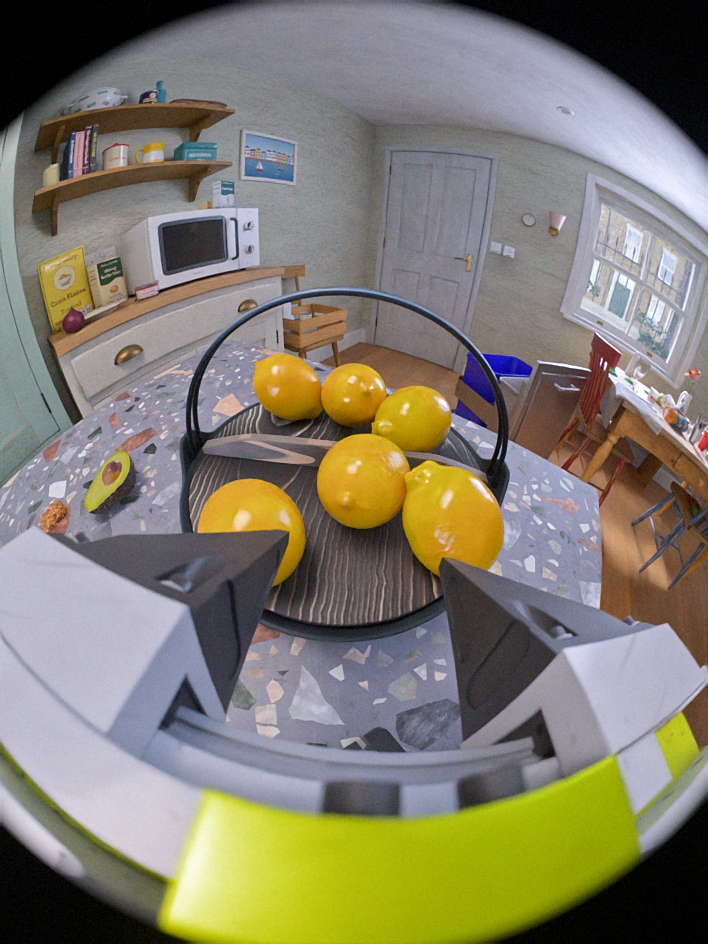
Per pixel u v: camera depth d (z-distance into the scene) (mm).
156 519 302
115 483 290
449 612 77
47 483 322
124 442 401
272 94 474
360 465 151
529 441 1153
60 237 388
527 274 1474
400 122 963
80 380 520
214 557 55
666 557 1000
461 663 59
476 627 58
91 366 533
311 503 209
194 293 701
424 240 1745
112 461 296
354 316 2438
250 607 60
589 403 1084
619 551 1076
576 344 1556
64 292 502
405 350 2536
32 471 337
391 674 207
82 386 533
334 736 167
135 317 578
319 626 155
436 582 168
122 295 679
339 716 180
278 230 1261
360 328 2616
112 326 529
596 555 286
